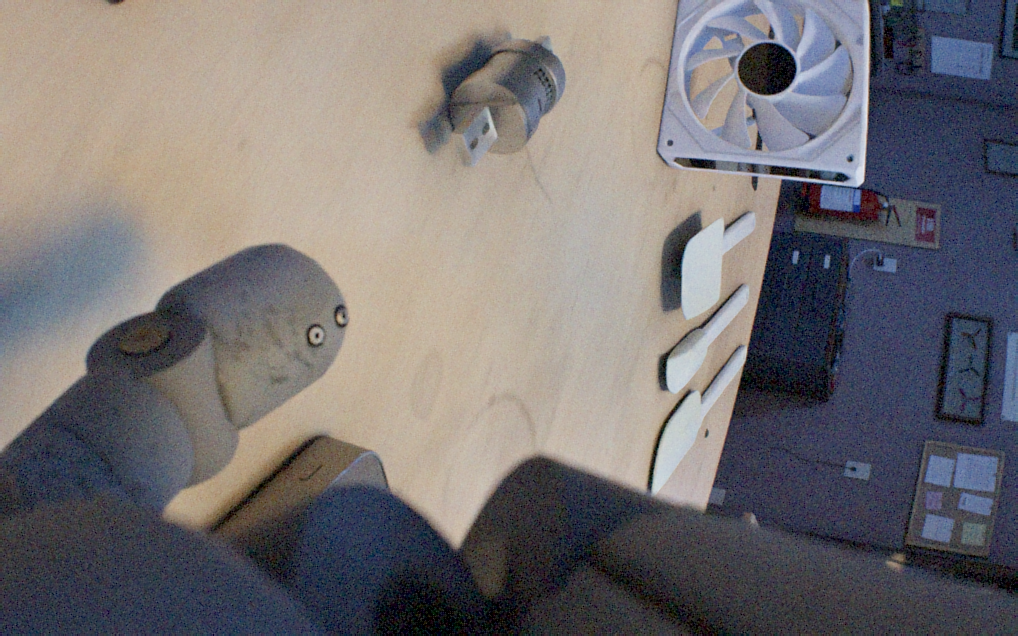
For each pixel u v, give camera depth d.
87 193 0.135
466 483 0.285
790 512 2.918
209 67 0.157
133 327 0.101
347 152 0.204
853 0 0.377
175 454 0.090
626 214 0.390
